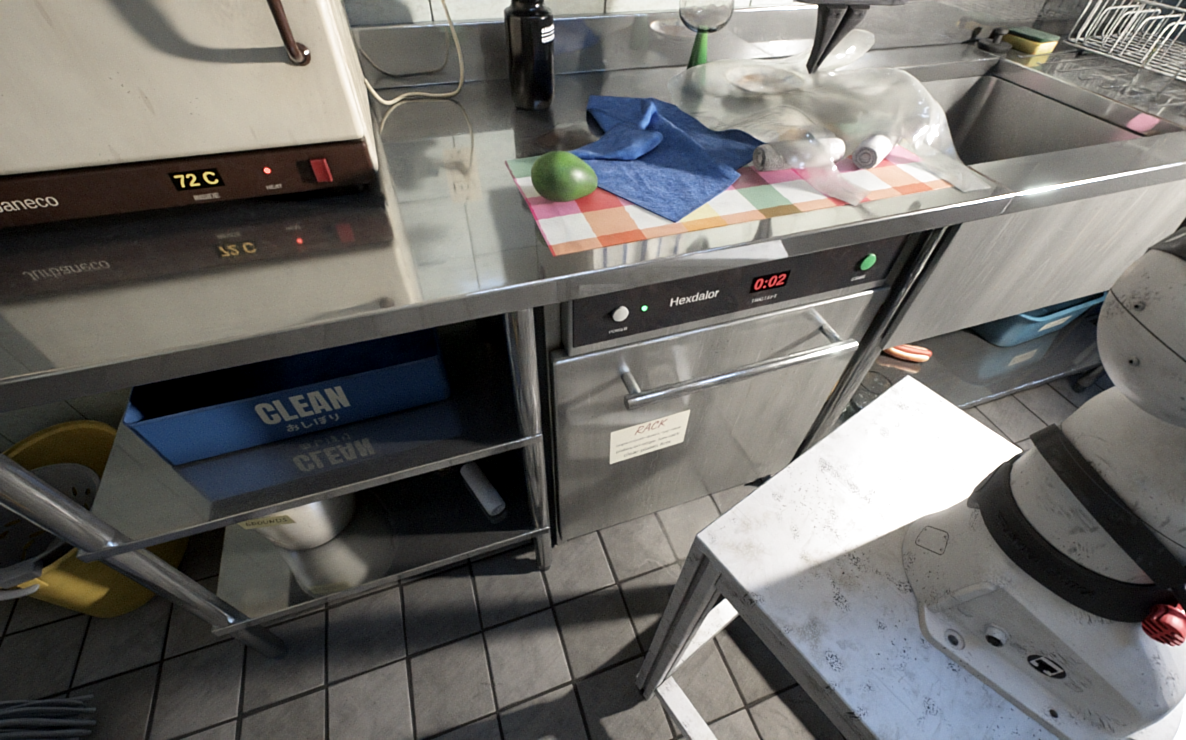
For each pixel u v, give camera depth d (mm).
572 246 570
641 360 748
